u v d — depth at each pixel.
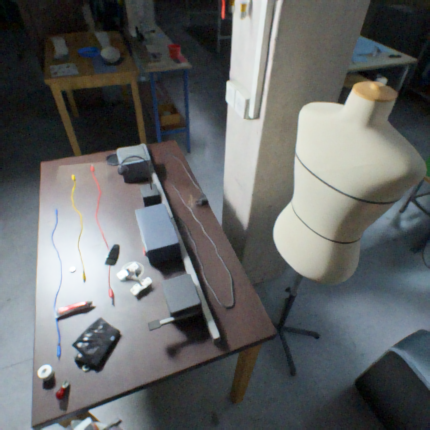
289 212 1.161
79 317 0.967
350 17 1.005
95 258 1.132
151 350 0.903
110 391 0.822
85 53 2.604
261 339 0.939
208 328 0.943
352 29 1.038
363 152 0.794
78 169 1.511
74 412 0.789
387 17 4.216
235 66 1.272
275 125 1.199
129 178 1.437
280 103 1.136
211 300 1.026
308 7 0.933
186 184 1.458
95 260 1.126
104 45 2.855
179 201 1.371
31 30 3.041
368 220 0.917
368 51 3.052
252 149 1.306
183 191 1.420
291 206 1.153
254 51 1.099
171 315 0.918
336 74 1.139
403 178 0.757
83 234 1.213
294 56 1.027
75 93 3.576
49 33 3.109
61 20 3.073
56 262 1.113
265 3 0.918
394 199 0.839
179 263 1.129
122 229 1.239
